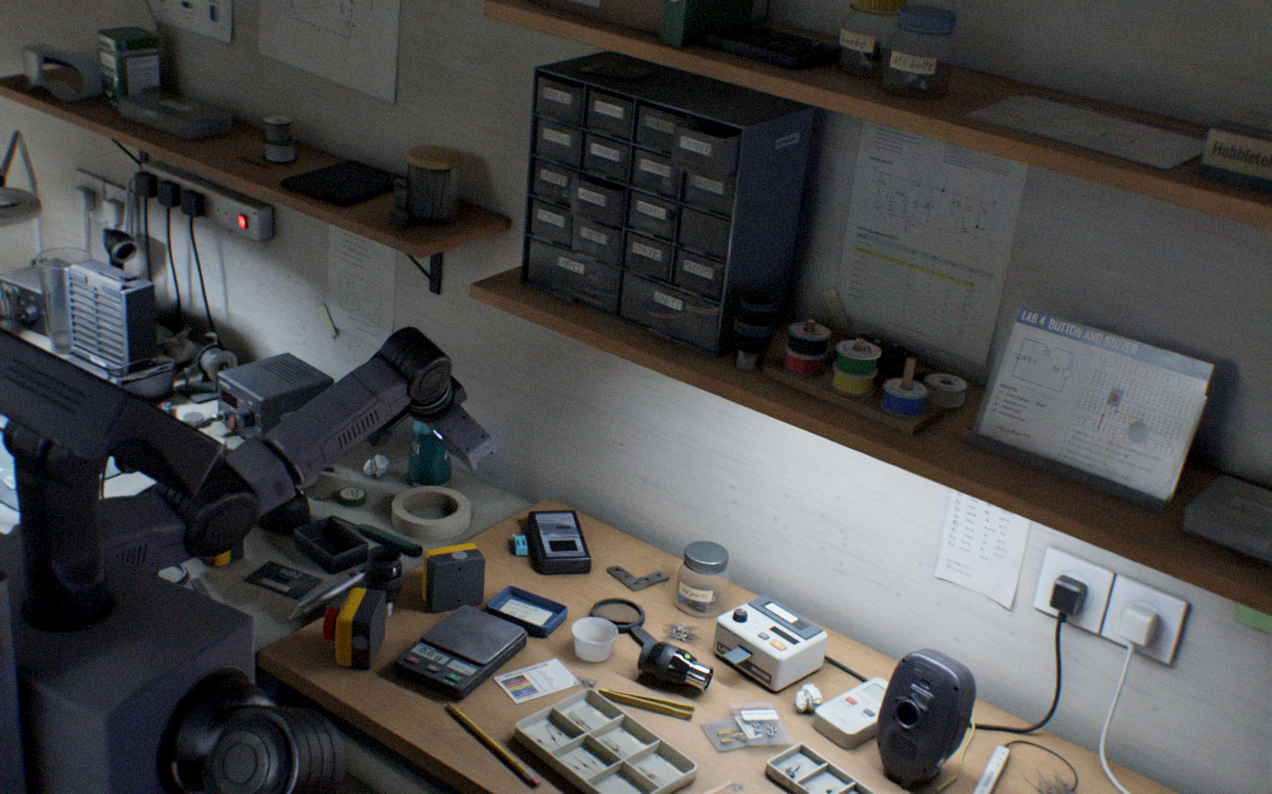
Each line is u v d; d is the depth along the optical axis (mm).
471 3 2176
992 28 1728
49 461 1357
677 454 2193
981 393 1843
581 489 2328
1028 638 1933
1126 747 1895
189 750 1401
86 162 2849
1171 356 1631
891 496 1994
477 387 2399
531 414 2345
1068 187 1729
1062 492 1638
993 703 1993
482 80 2206
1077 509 1607
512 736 1832
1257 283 1635
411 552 2194
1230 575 1514
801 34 1836
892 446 1699
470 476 2420
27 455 1366
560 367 2280
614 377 2221
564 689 1922
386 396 1924
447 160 2154
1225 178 1430
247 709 1406
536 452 2363
